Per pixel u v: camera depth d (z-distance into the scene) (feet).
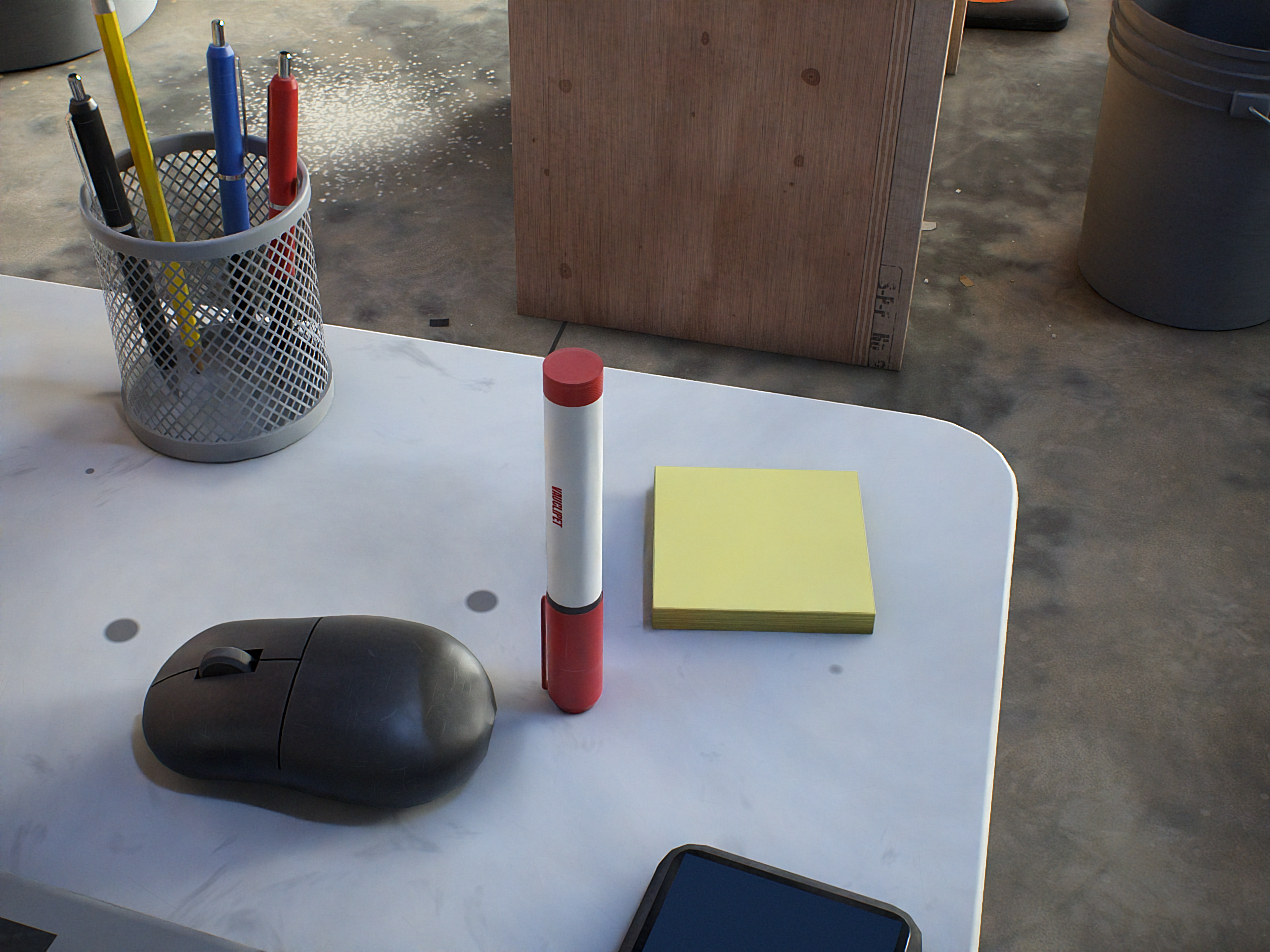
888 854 1.679
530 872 1.655
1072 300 6.775
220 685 1.701
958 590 1.971
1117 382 6.359
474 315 6.621
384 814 1.706
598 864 1.664
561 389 1.532
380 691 1.674
